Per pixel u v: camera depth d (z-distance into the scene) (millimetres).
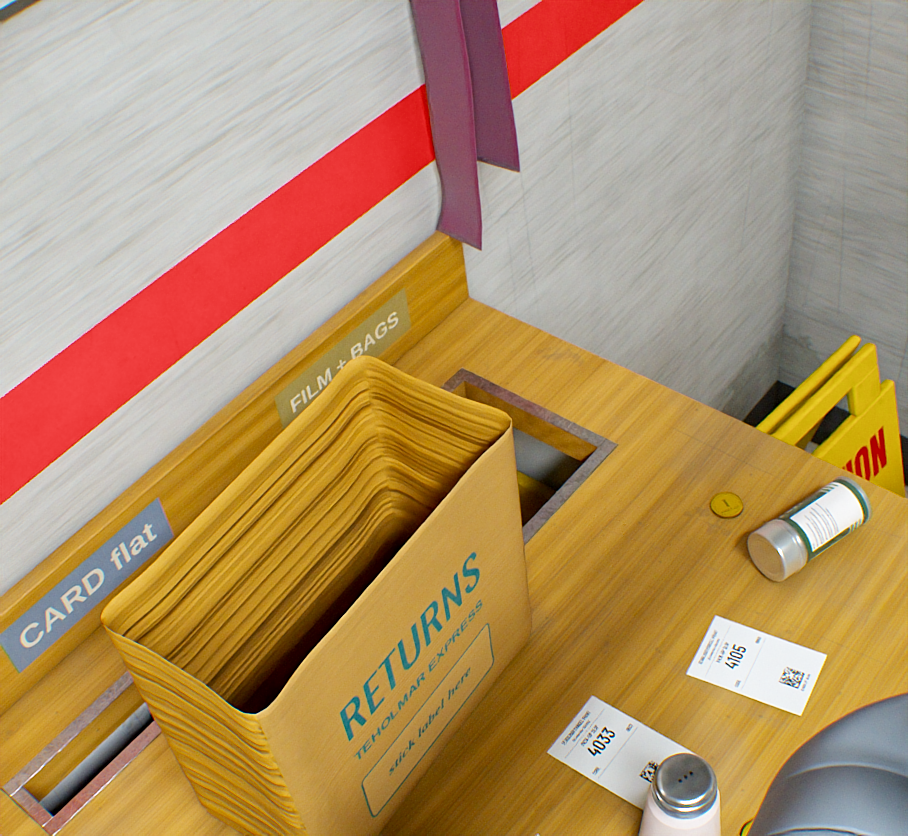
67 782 1079
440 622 830
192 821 897
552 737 919
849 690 918
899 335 1941
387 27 1032
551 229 1375
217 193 961
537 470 1350
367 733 800
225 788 826
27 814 911
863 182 1806
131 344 954
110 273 909
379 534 985
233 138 949
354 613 728
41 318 874
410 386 856
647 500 1064
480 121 1114
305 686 711
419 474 926
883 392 1557
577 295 1483
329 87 1009
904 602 966
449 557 806
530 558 1034
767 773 880
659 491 1069
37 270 854
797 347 2105
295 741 719
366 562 979
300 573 904
